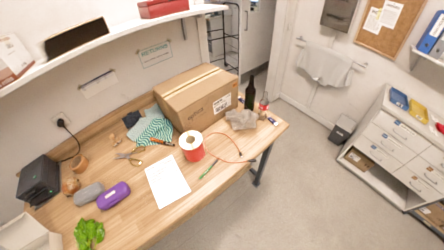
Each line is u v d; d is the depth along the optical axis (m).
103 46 0.592
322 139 1.812
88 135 0.744
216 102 0.746
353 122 1.575
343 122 1.680
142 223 0.487
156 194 0.568
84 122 0.707
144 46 0.745
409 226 0.968
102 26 0.423
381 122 0.958
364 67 1.150
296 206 1.298
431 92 0.803
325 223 1.160
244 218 1.253
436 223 0.804
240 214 1.278
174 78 0.773
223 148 0.723
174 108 0.611
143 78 0.851
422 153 0.751
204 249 1.073
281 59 1.800
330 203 1.280
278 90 2.266
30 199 0.418
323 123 1.962
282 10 1.358
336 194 1.334
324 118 1.927
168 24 0.760
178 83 0.737
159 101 0.752
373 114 1.057
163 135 0.774
